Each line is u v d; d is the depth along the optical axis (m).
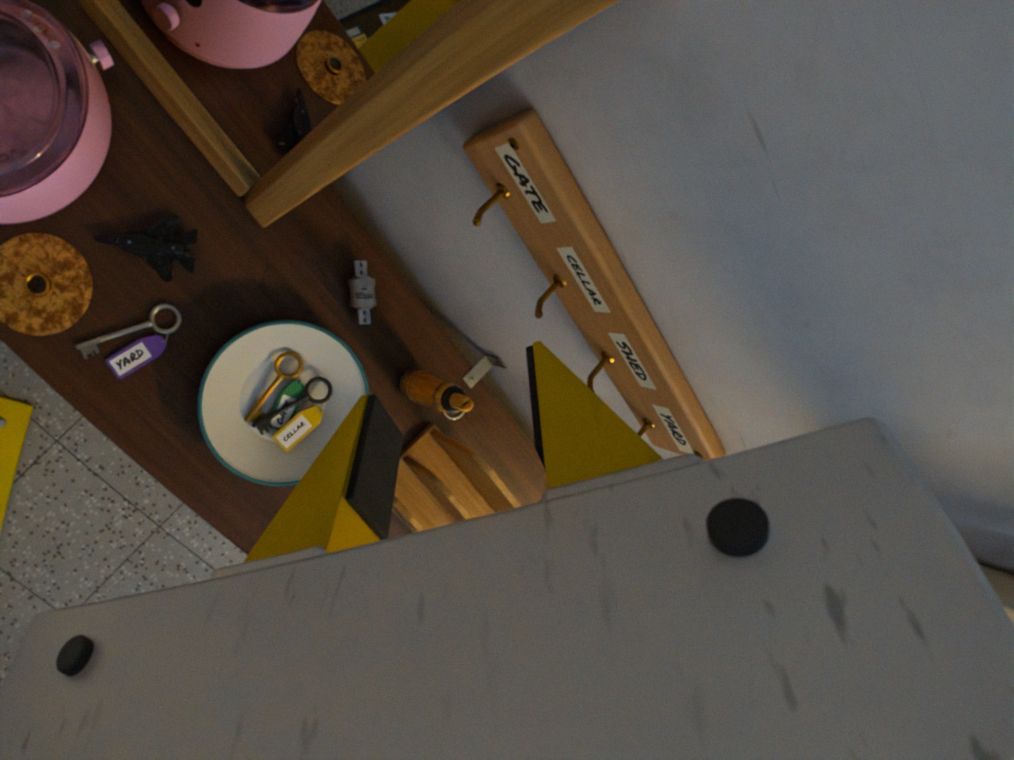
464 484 0.706
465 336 0.716
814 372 0.316
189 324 0.536
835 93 0.197
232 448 0.551
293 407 0.586
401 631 0.062
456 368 0.691
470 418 0.711
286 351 0.576
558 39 0.272
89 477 1.201
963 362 0.237
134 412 0.521
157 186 0.503
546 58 0.287
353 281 0.588
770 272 0.287
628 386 0.456
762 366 0.346
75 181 0.424
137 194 0.496
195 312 0.537
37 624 0.085
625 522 0.062
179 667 0.069
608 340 0.424
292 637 0.066
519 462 0.759
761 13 0.195
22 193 0.379
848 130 0.204
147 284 0.512
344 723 0.056
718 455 0.447
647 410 0.463
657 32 0.232
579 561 0.060
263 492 0.594
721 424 0.431
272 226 0.562
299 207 0.572
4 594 1.129
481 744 0.050
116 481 1.231
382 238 0.668
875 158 0.204
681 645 0.050
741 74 0.219
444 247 0.559
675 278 0.345
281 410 0.575
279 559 0.103
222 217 0.537
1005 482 0.263
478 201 0.446
